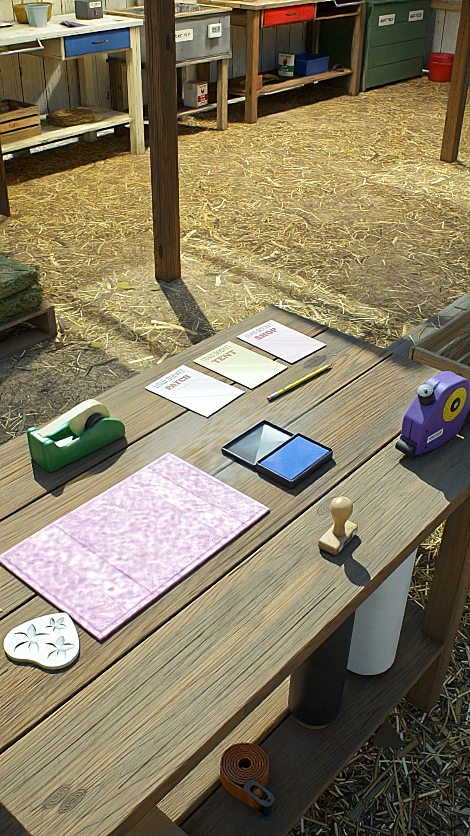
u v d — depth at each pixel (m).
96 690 0.896
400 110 6.598
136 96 5.160
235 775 1.346
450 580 1.543
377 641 1.483
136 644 0.955
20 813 0.772
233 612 0.996
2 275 2.975
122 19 4.925
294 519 1.150
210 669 0.922
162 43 3.080
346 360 1.525
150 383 1.446
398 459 1.264
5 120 4.641
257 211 4.471
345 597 1.018
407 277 3.743
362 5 6.588
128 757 0.826
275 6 5.773
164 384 1.439
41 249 3.981
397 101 6.884
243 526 1.122
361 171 5.133
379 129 6.051
